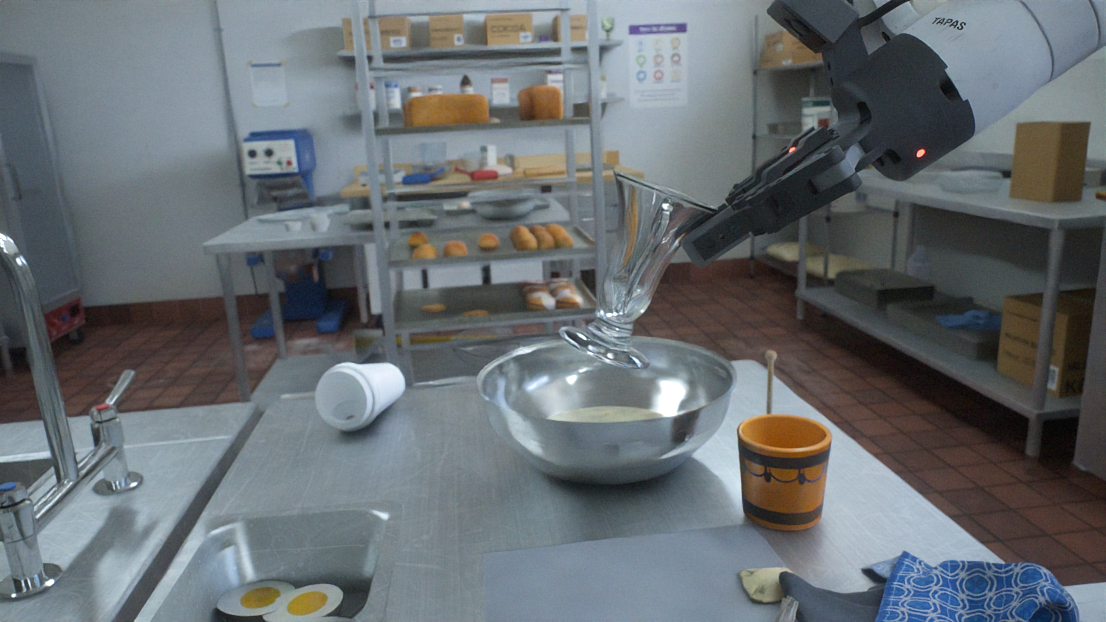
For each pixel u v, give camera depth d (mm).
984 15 423
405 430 1038
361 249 5496
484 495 851
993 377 2941
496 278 4892
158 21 4985
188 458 986
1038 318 2768
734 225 467
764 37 5481
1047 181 2730
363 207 5331
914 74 430
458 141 5397
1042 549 2254
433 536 774
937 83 426
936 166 4178
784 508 742
